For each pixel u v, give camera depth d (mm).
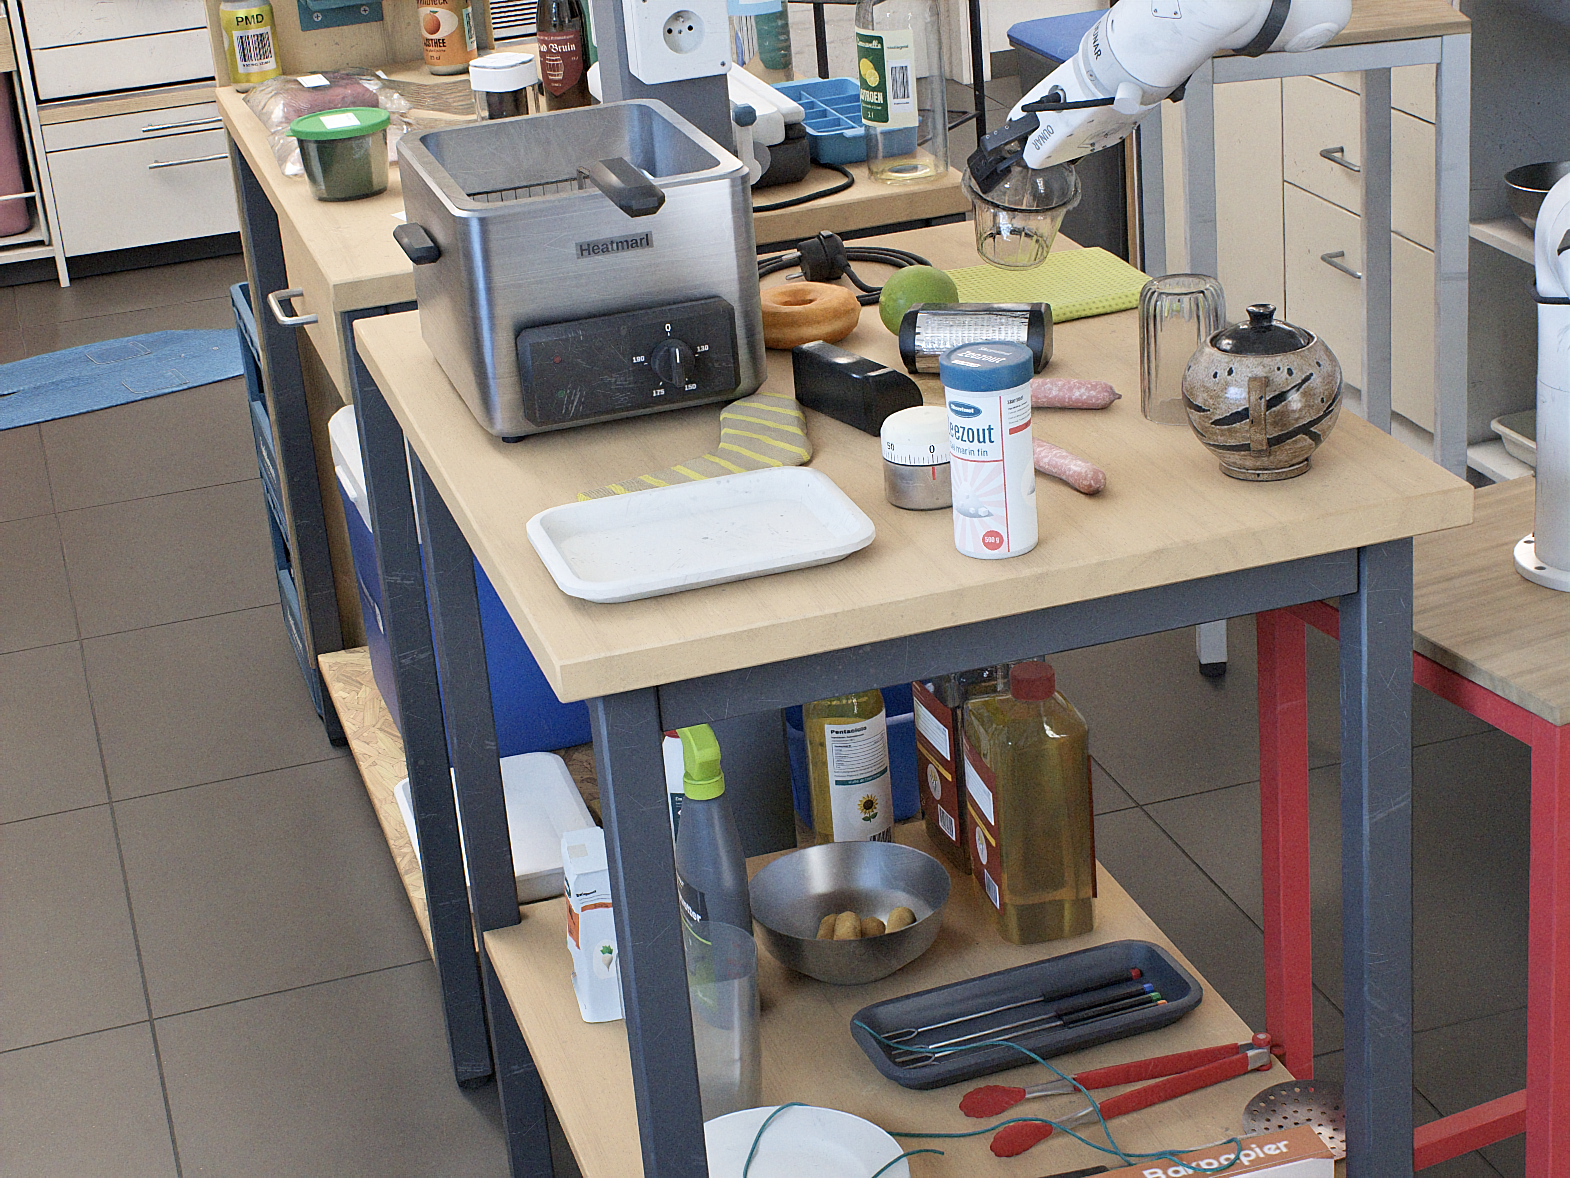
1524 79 4096
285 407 3714
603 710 1875
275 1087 3097
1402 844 2097
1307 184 4592
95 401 5434
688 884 2514
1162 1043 2467
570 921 2575
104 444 5205
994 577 1892
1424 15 3599
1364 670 2037
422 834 2939
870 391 2151
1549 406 2170
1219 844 3429
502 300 2161
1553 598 2184
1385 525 1963
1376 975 2132
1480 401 4260
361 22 3616
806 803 3215
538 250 2155
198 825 3711
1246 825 3468
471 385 2218
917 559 1932
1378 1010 2143
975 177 2230
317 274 2800
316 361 3754
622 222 2167
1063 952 2625
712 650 1849
